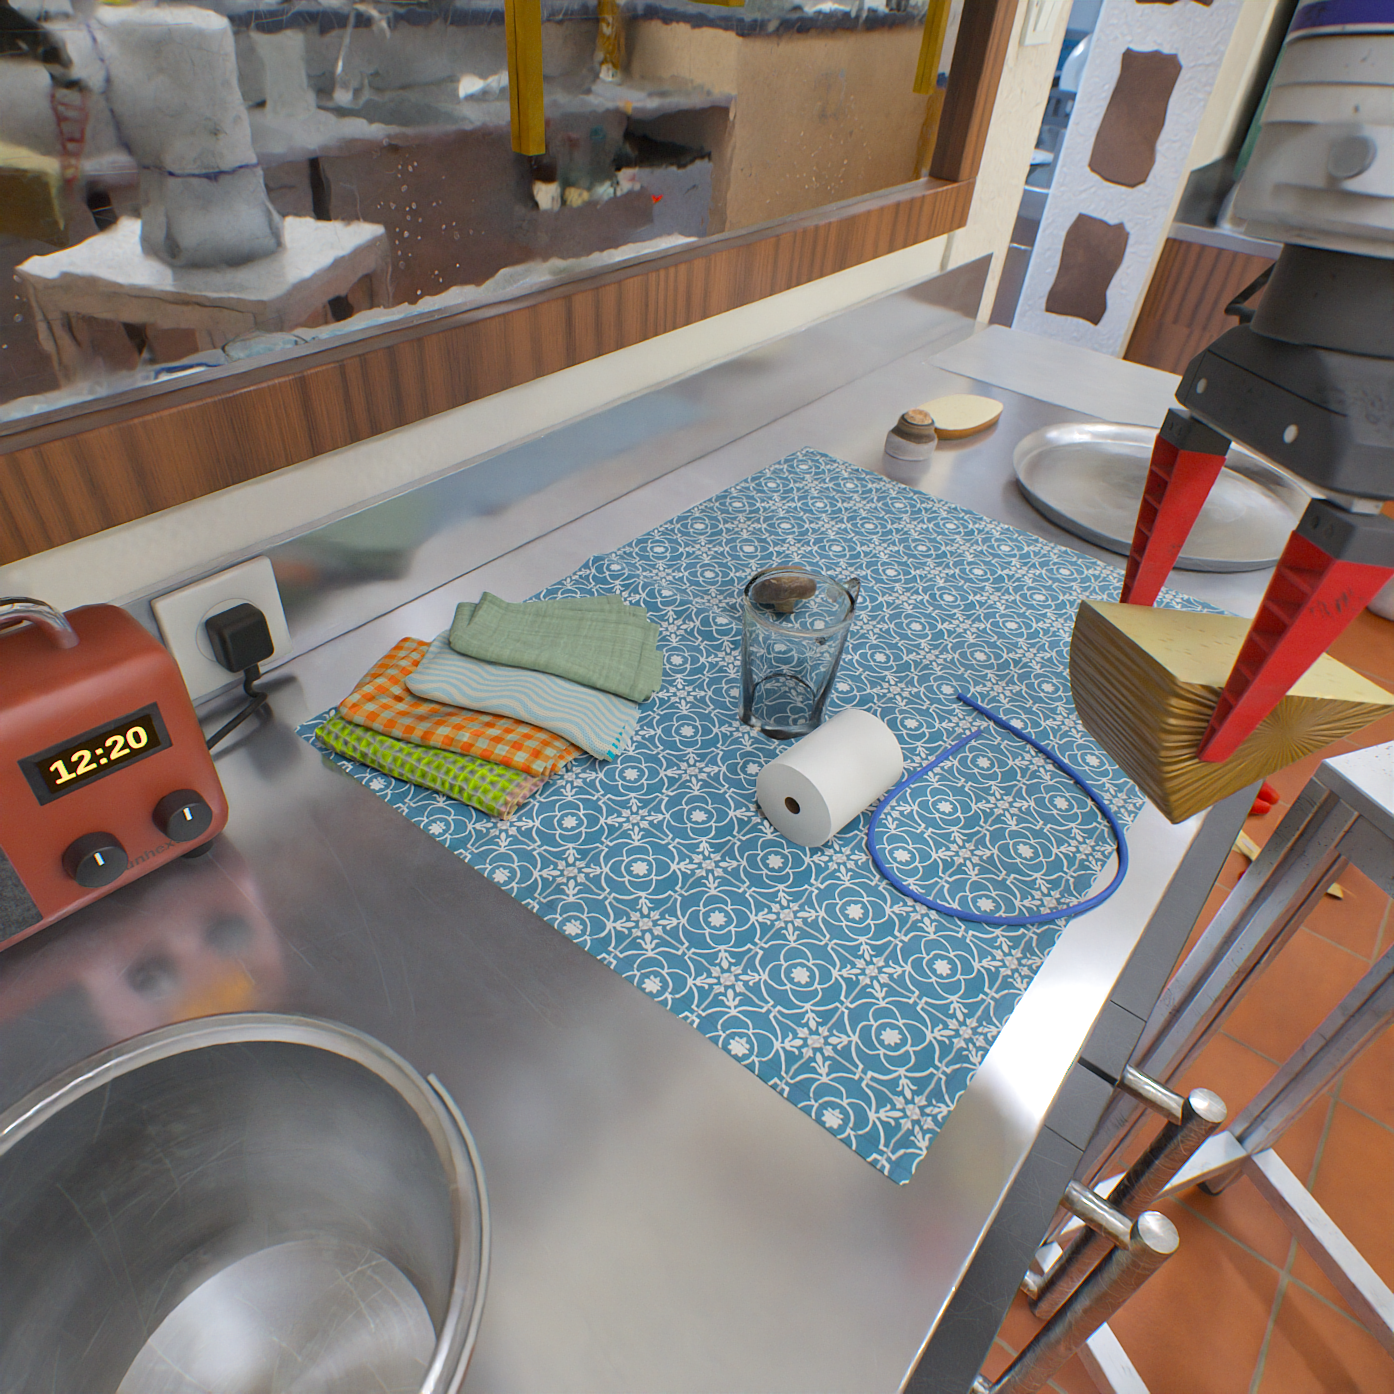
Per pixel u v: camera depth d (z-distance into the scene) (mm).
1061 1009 543
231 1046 351
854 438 1125
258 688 712
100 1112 340
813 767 592
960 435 1137
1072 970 564
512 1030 511
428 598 816
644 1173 458
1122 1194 654
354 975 531
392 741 643
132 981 520
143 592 626
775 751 694
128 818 522
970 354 1369
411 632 778
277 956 537
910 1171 466
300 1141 385
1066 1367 1192
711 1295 420
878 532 953
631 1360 400
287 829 609
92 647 493
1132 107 1995
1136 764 414
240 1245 412
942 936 576
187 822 533
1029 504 1022
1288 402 334
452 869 592
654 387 948
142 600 623
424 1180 352
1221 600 896
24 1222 328
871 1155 471
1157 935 637
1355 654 2455
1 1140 317
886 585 878
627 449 950
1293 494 1049
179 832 532
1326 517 318
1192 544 972
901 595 866
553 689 689
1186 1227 1331
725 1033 517
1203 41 1883
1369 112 286
